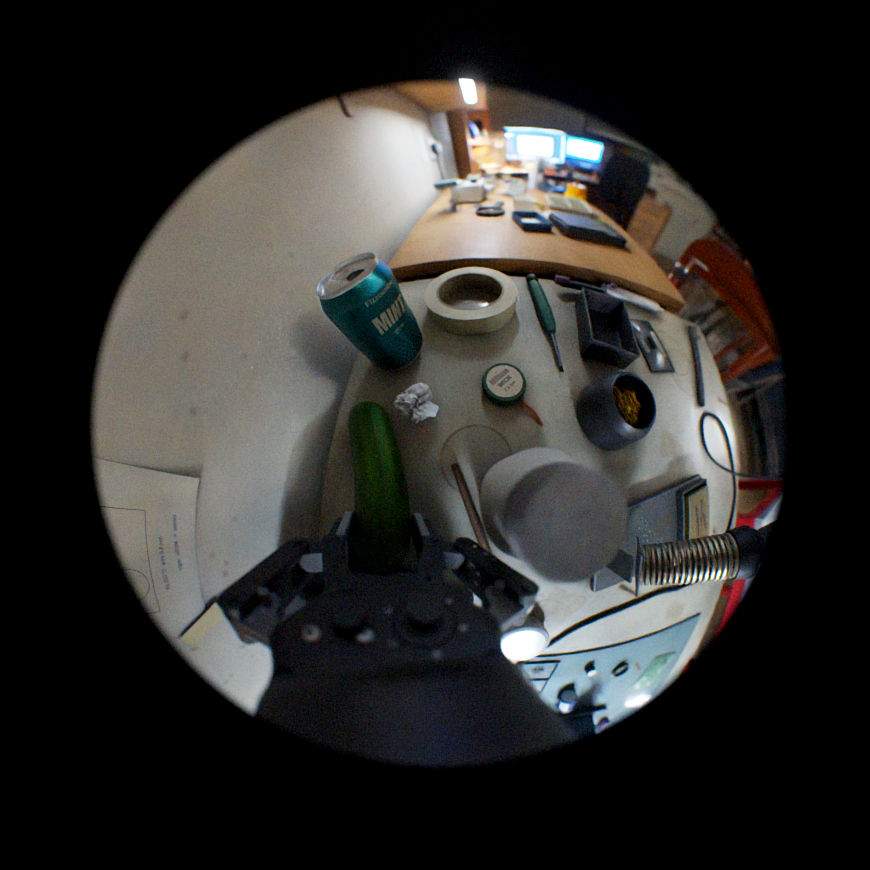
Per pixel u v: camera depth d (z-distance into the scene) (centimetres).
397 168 17.5
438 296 18.7
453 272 19.6
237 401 10.1
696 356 11.1
